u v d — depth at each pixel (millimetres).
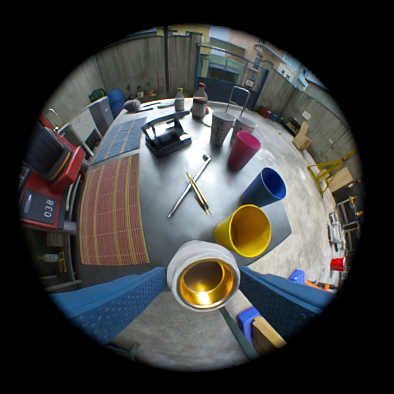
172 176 254
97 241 167
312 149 2061
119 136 331
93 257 149
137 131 344
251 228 156
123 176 244
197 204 228
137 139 318
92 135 1225
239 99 2422
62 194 183
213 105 2416
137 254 173
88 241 161
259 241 124
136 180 242
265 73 1121
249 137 221
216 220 216
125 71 905
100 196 214
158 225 204
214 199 236
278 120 2832
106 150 292
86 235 167
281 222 220
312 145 1986
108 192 222
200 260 72
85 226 175
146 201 223
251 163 299
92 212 195
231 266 70
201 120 401
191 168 268
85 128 626
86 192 215
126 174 250
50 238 269
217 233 169
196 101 315
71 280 272
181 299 56
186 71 1428
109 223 192
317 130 1426
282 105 2328
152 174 254
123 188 231
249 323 365
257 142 209
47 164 84
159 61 965
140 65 912
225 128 247
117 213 203
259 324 281
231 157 259
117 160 269
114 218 197
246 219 162
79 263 130
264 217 124
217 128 255
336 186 1229
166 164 270
